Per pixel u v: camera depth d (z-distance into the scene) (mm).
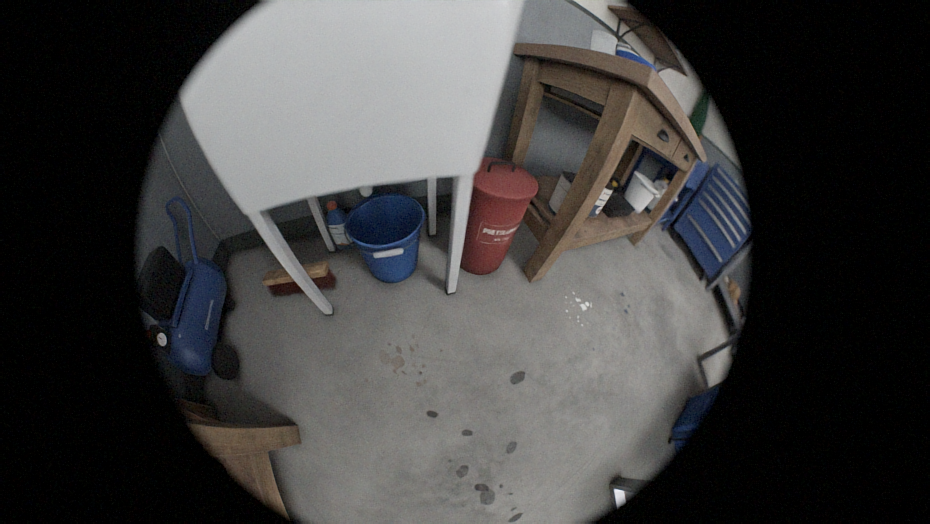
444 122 263
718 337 483
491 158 659
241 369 448
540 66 460
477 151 321
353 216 664
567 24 358
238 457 129
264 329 580
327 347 592
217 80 79
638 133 317
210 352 333
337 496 250
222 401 326
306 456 325
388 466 365
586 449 366
